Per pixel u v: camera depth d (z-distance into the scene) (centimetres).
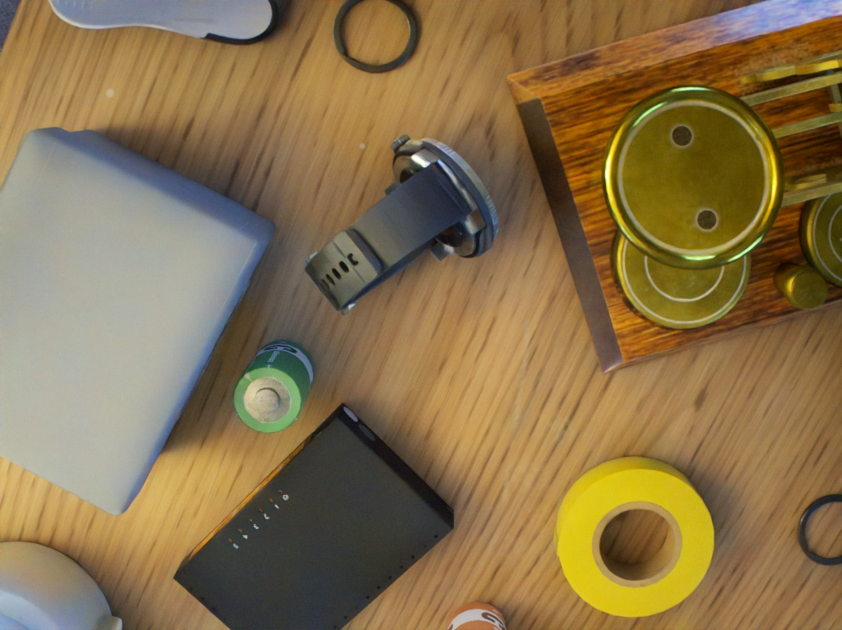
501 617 51.4
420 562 51.4
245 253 40.0
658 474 46.5
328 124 44.2
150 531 52.4
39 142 39.1
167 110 44.7
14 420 43.6
